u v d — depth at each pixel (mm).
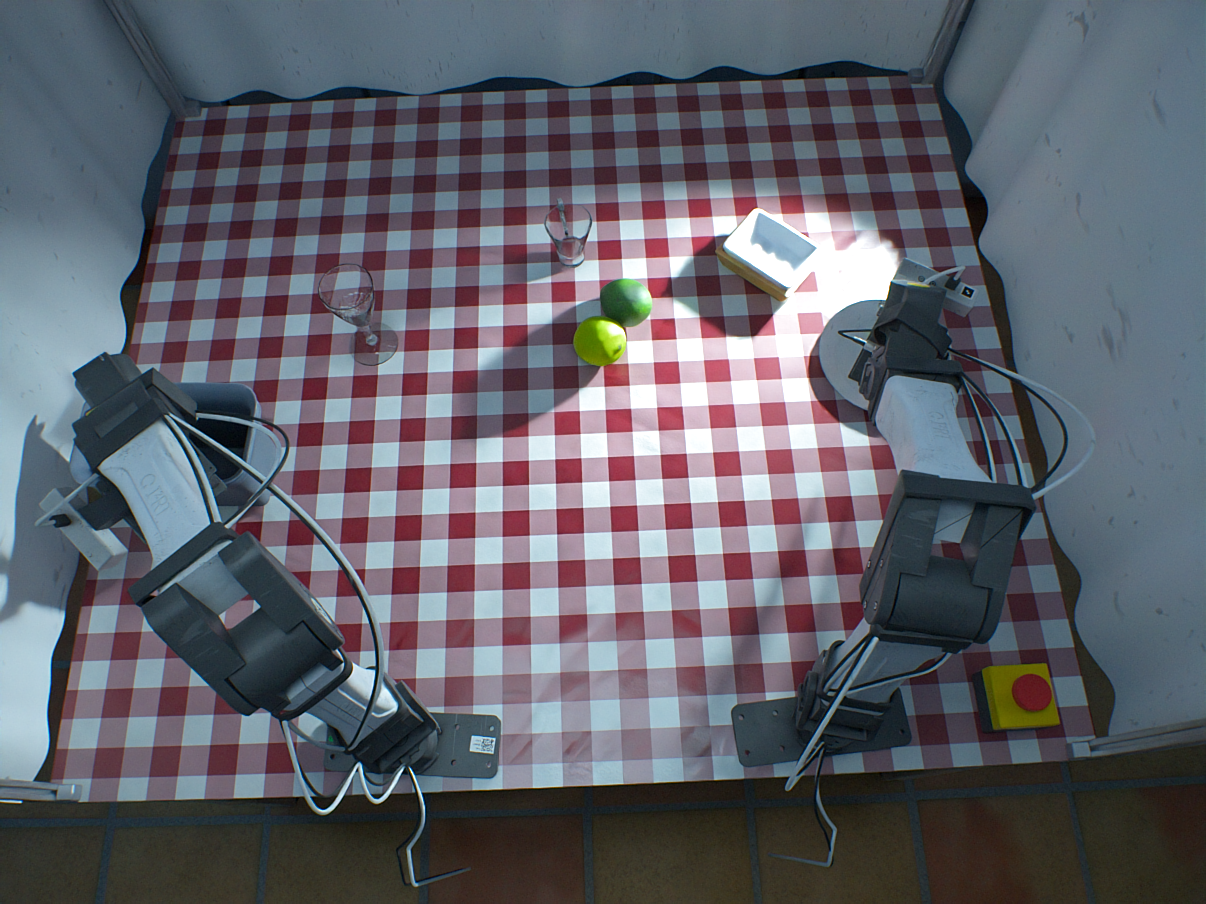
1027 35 1131
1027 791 1628
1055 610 1053
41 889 1587
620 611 1063
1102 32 944
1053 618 1049
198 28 1277
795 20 1309
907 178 1310
